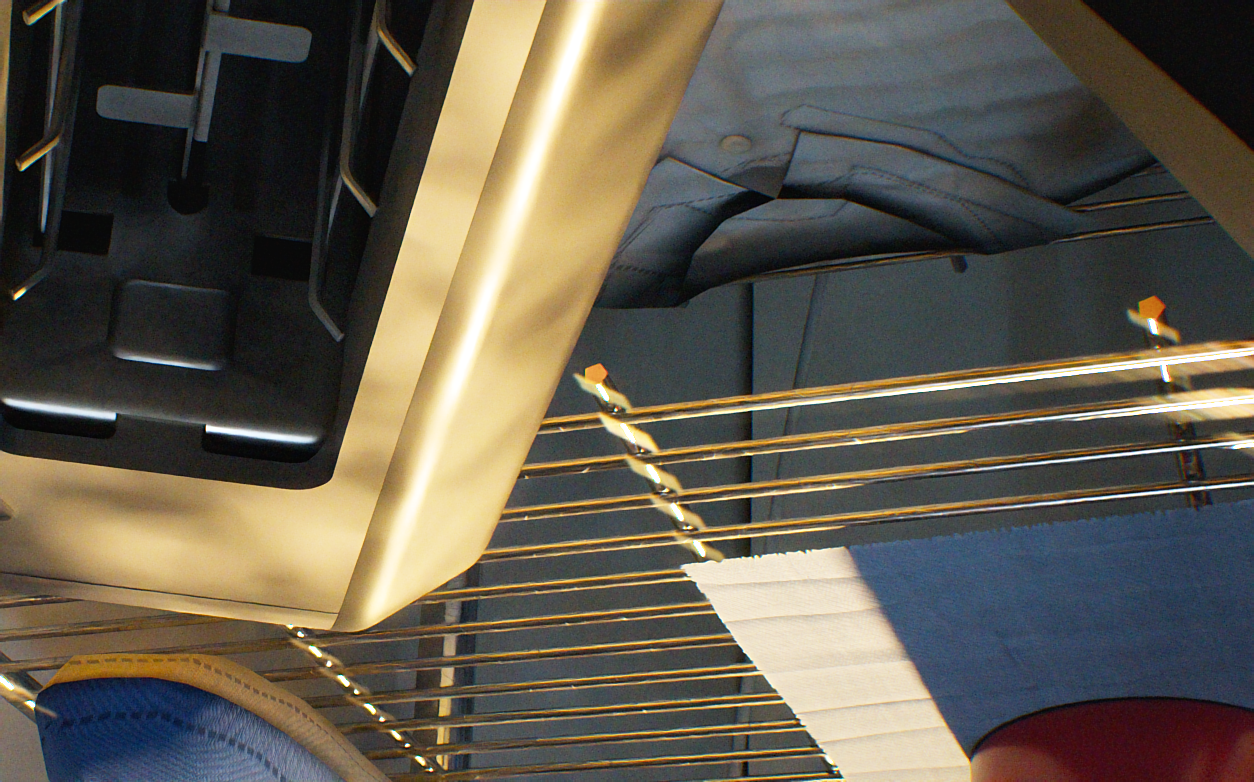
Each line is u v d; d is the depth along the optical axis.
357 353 0.300
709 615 1.627
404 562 0.336
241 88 0.338
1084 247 1.705
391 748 0.726
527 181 0.255
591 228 0.274
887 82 0.879
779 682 0.655
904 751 0.688
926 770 0.699
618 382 1.491
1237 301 1.649
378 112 0.339
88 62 0.337
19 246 0.325
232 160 0.334
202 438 0.321
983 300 1.717
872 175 0.942
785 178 0.951
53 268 0.324
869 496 1.688
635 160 0.265
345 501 0.318
